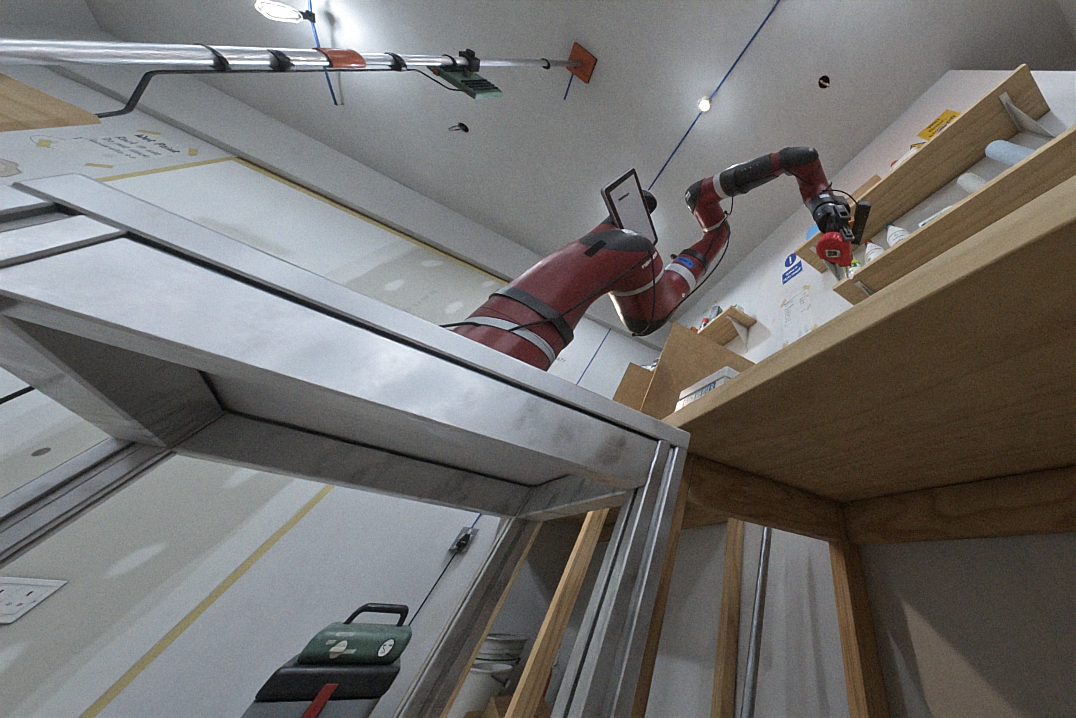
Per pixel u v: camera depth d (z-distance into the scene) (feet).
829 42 5.027
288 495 4.099
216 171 5.594
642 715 1.038
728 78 5.467
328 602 3.835
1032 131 3.000
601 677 0.568
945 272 0.787
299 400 0.906
